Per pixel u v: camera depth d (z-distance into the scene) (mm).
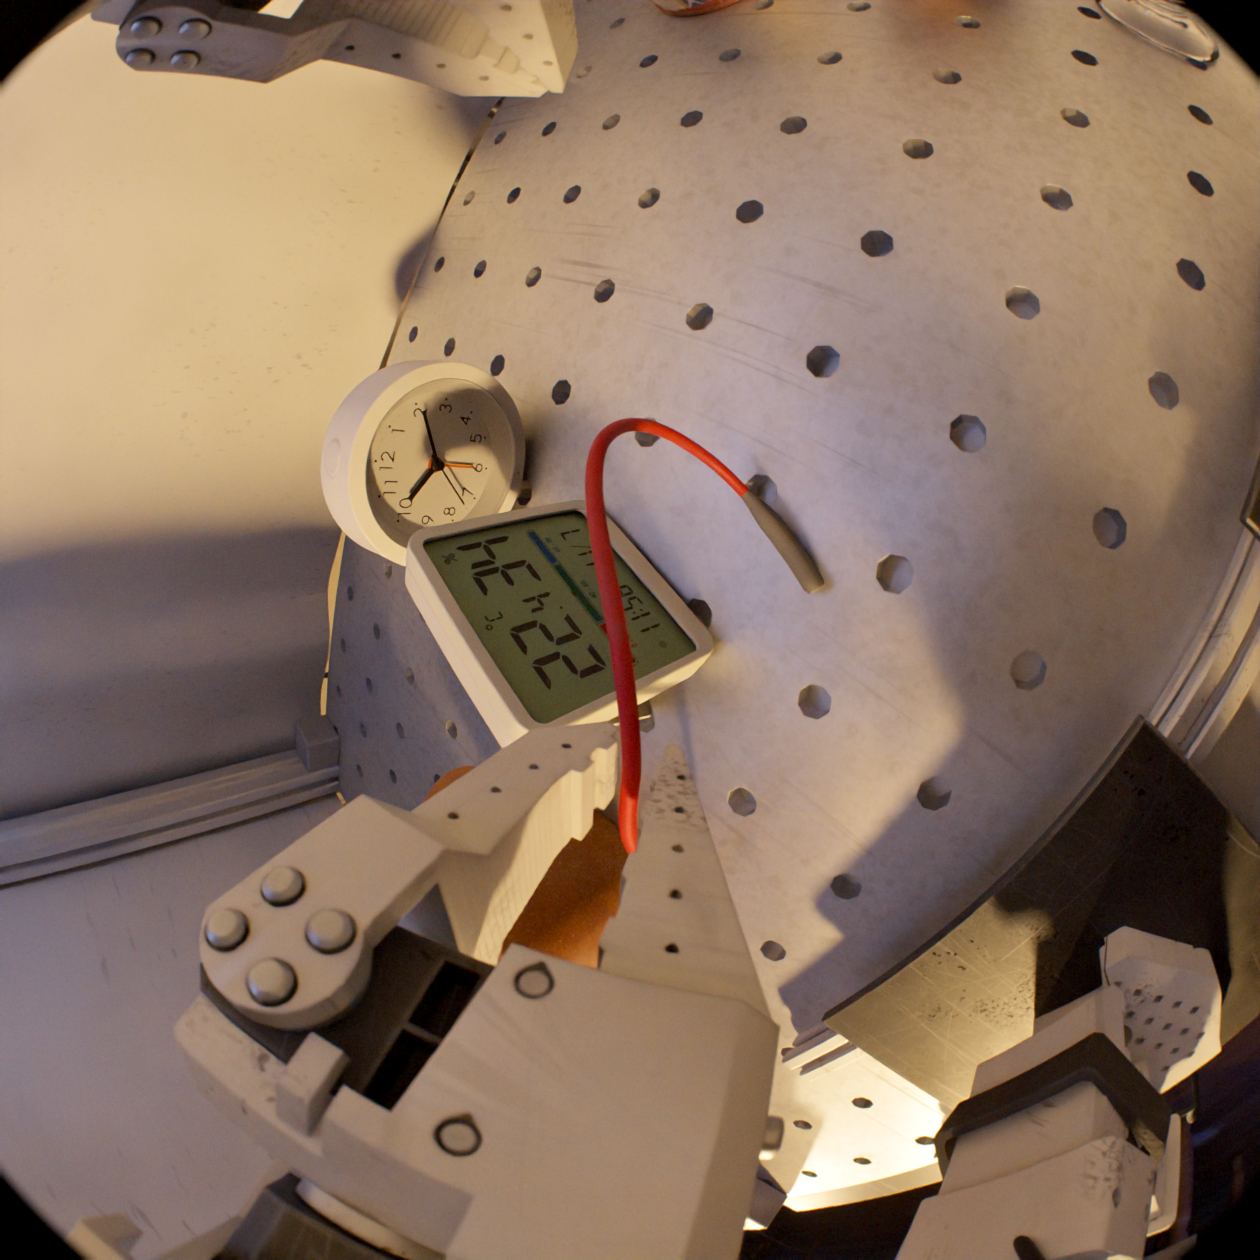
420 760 346
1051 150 78
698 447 156
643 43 157
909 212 121
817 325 152
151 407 208
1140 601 103
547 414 230
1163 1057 56
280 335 252
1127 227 73
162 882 293
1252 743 74
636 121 173
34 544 168
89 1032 134
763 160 146
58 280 101
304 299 247
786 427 166
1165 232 63
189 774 361
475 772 90
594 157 191
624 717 97
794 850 185
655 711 216
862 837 168
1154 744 86
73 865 225
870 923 167
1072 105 61
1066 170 78
